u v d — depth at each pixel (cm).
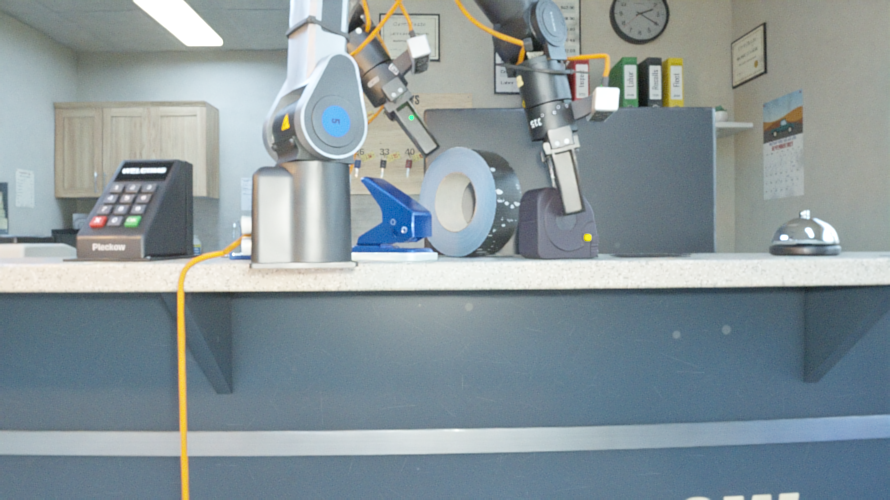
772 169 267.7
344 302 86.8
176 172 78.1
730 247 302.1
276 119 53.5
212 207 510.6
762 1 272.9
